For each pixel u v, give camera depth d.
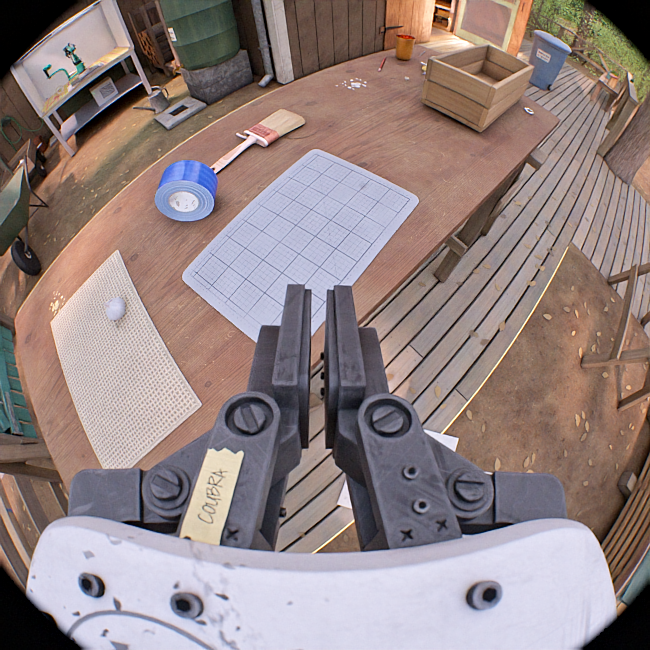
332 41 1.924
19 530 0.389
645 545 0.478
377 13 1.828
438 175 0.638
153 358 0.516
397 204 0.605
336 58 2.135
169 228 0.618
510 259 1.425
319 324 0.525
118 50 1.752
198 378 0.504
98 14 1.224
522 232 1.482
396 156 0.661
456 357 1.272
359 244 0.575
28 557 0.339
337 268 0.559
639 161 1.392
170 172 0.505
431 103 0.710
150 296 0.562
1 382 0.988
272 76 2.005
